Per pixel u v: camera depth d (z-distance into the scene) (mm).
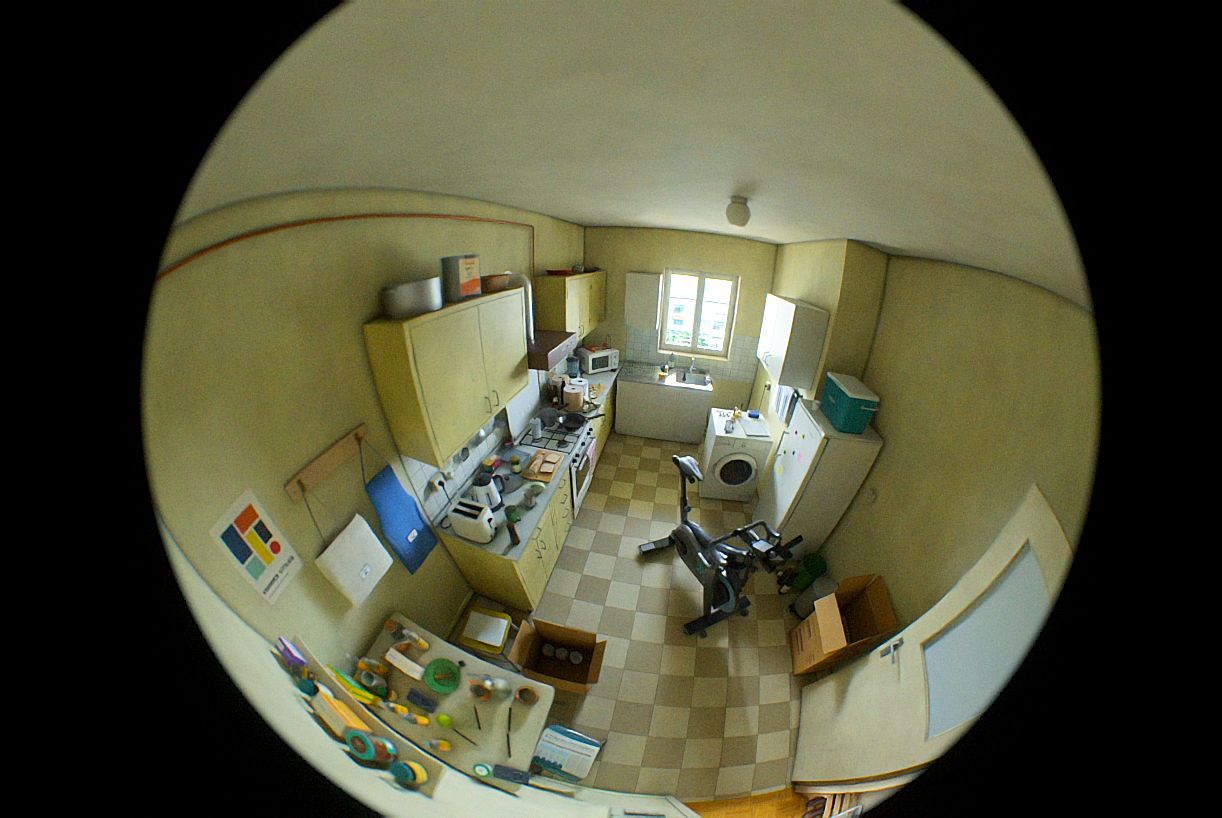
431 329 1031
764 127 487
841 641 962
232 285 259
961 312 813
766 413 3289
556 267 2903
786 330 2120
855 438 1581
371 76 146
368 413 1017
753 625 1703
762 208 1433
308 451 686
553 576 2138
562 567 2229
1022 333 360
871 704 464
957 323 858
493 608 1779
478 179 1045
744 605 1823
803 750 581
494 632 1282
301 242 508
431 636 959
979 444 668
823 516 1909
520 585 1556
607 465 3519
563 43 236
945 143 151
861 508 1671
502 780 354
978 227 323
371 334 927
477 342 1369
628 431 4110
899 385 1445
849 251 1566
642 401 3785
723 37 193
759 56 218
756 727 917
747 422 2873
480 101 394
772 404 2930
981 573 326
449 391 1204
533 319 2610
